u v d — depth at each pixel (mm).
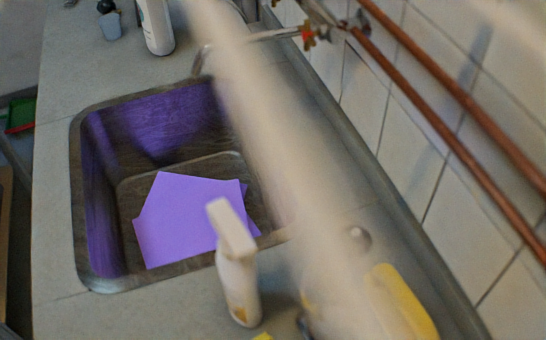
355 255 77
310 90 967
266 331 625
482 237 523
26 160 2128
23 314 1574
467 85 477
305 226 82
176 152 1127
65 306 655
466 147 511
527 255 448
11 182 1726
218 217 480
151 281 680
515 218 417
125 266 952
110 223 946
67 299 663
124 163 1093
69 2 1322
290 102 956
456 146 486
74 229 750
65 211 780
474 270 557
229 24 129
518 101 407
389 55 626
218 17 131
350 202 773
